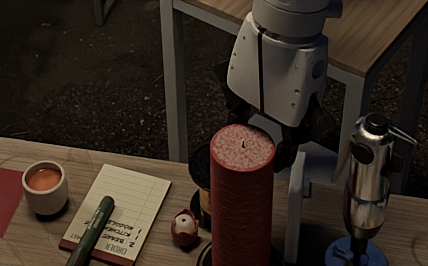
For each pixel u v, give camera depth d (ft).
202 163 3.584
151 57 8.294
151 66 8.186
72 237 3.617
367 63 4.379
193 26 8.651
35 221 3.727
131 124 7.565
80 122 7.622
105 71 8.165
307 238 3.574
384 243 3.534
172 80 5.484
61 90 7.981
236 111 3.074
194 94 7.834
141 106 7.744
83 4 9.064
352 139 2.894
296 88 2.774
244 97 2.964
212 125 7.499
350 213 3.066
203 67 8.131
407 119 5.570
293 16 2.652
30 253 3.592
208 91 7.856
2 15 8.987
